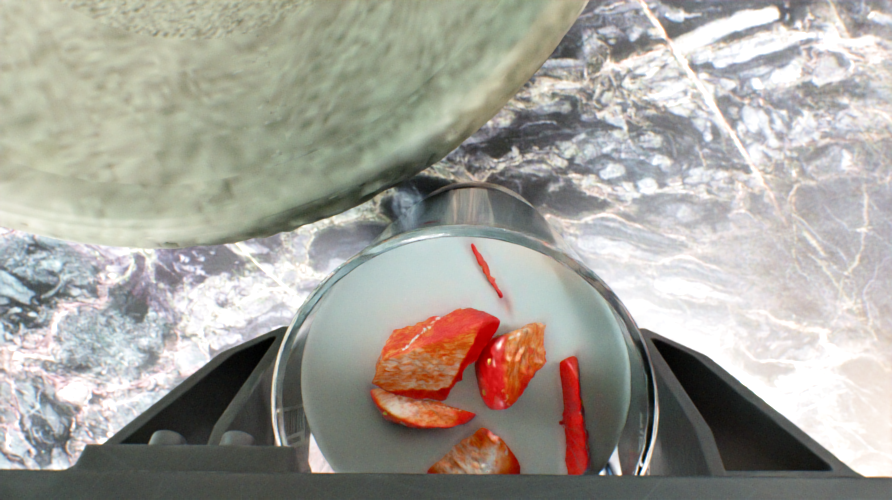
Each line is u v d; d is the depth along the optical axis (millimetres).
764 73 212
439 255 119
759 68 212
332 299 122
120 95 183
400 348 119
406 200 226
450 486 63
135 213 166
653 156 220
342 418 127
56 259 236
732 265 227
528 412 125
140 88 185
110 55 189
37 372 247
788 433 106
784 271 227
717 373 115
